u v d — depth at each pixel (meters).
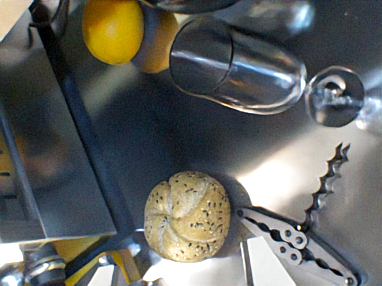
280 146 0.558
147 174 0.666
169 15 0.661
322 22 0.538
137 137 0.680
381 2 0.504
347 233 0.509
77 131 0.749
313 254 0.528
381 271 0.488
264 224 0.563
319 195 0.517
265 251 0.148
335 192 0.519
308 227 0.522
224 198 0.566
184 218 0.566
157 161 0.657
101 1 0.637
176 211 0.569
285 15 0.564
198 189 0.567
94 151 0.726
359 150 0.507
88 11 0.643
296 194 0.543
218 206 0.559
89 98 0.739
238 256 0.580
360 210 0.503
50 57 0.796
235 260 0.582
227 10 0.609
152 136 0.665
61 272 0.657
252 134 0.579
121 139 0.697
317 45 0.540
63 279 0.662
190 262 0.577
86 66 0.747
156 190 0.596
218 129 0.606
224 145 0.600
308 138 0.539
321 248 0.508
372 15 0.508
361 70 0.511
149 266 0.654
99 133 0.722
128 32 0.640
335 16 0.531
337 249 0.514
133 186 0.679
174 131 0.644
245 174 0.581
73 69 0.763
